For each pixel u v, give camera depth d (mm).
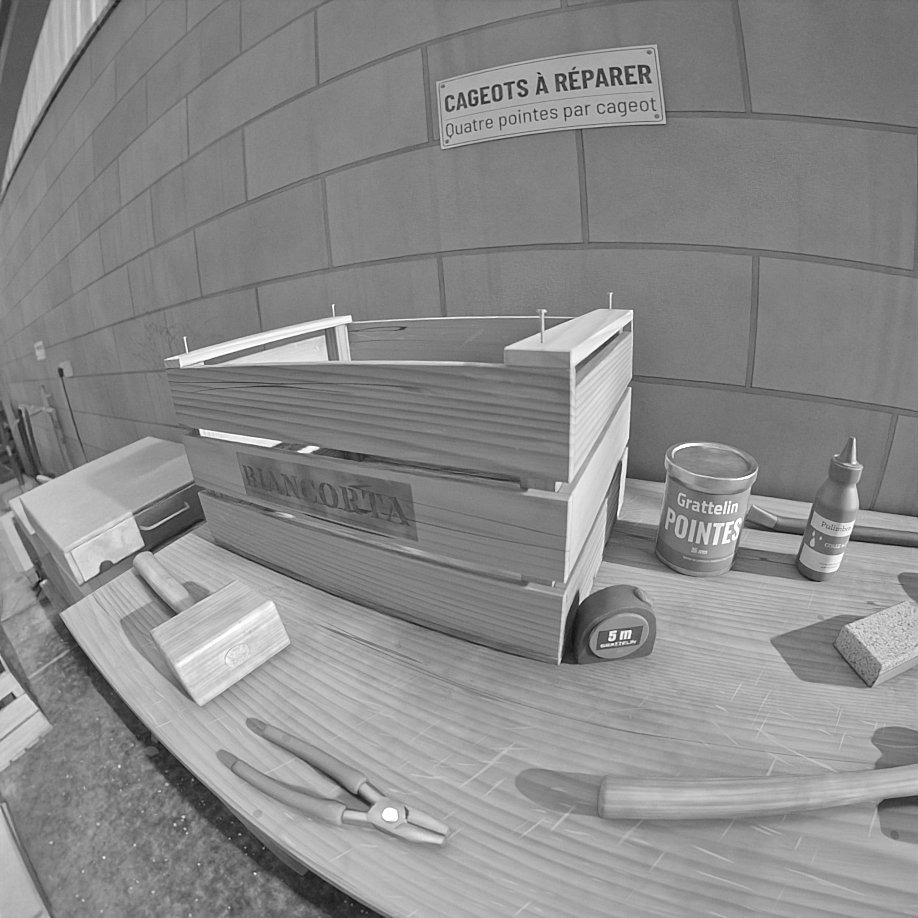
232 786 260
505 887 197
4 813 661
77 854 650
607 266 610
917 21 253
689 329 589
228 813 866
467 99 584
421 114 628
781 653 335
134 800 841
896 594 358
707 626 389
